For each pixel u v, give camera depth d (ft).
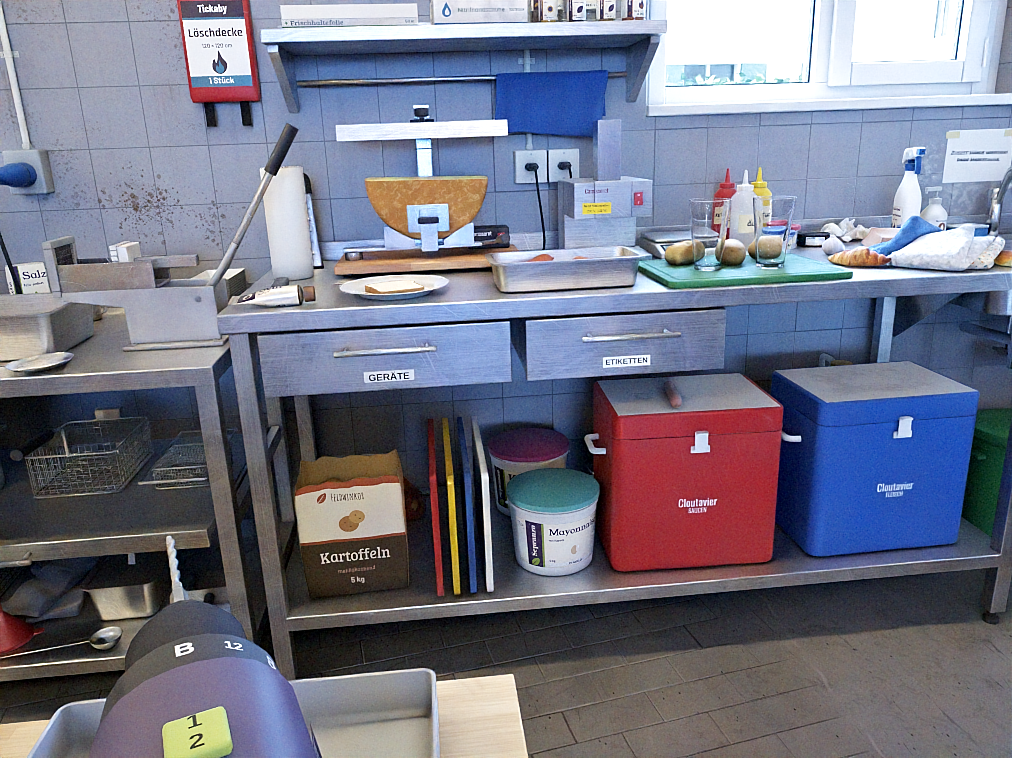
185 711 0.709
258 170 6.887
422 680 1.850
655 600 6.903
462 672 6.056
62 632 5.959
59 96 6.550
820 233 6.953
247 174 6.887
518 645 6.356
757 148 7.294
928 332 8.031
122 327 6.190
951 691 5.665
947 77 7.494
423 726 1.827
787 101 7.136
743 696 5.690
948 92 7.609
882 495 6.131
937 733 5.279
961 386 6.121
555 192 7.216
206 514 5.602
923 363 8.128
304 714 1.843
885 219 7.522
